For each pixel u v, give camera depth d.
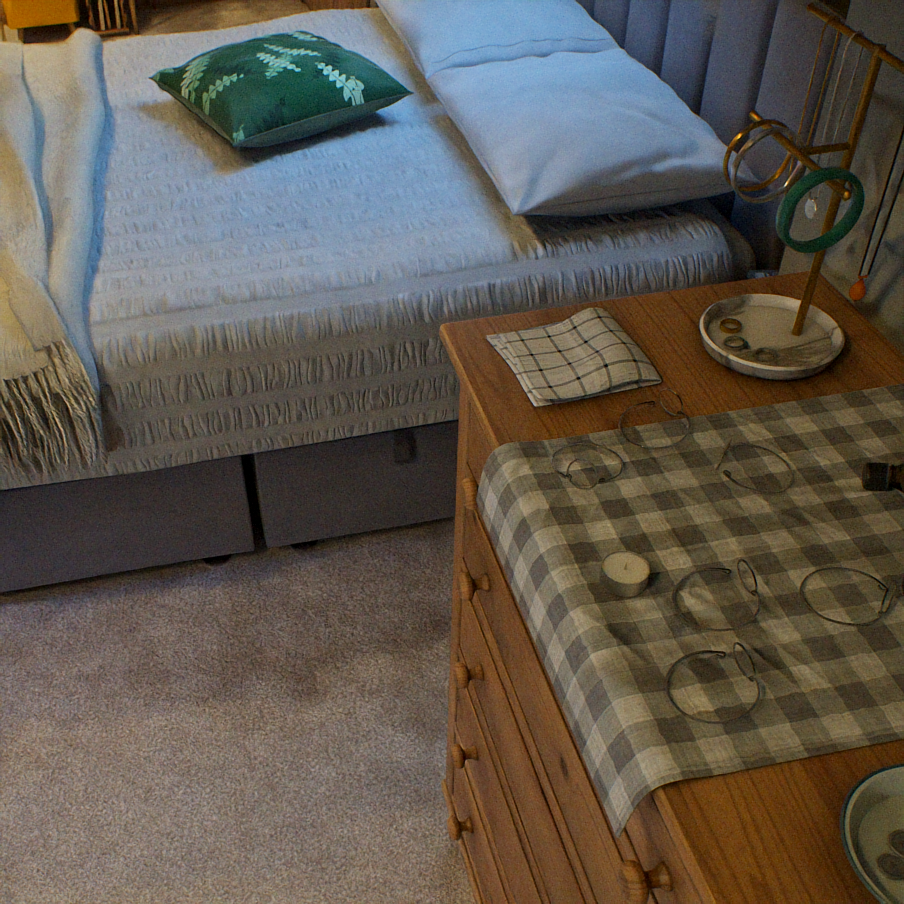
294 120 2.187
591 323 1.106
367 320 1.830
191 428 1.879
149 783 1.871
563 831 1.061
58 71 2.565
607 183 1.878
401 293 1.841
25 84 2.473
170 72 2.357
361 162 2.189
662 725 0.758
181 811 1.828
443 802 1.818
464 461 1.221
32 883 1.743
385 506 2.196
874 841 0.685
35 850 1.787
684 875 0.753
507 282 1.862
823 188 1.193
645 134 1.907
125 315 1.805
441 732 1.922
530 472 0.959
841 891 0.667
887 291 1.113
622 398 1.038
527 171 1.897
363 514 2.200
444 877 1.719
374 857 1.750
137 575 2.241
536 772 1.136
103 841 1.793
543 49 2.343
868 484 0.915
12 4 4.410
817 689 0.777
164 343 1.796
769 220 1.945
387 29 2.723
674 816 0.710
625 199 1.899
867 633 0.813
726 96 2.018
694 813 0.711
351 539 2.290
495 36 2.340
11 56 2.575
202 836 1.792
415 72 2.525
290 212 2.050
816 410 1.010
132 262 1.932
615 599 0.848
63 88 2.482
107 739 1.943
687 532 0.900
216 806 1.832
